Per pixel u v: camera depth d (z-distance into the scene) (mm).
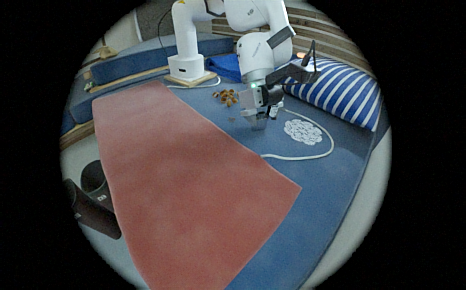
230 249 194
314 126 404
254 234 209
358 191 269
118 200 238
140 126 390
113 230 601
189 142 349
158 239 201
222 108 461
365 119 337
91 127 568
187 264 181
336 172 293
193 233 210
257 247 197
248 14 259
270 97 302
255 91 307
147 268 171
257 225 219
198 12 455
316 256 188
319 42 772
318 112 459
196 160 310
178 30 474
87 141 610
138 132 372
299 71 222
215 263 183
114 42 926
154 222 218
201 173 287
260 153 328
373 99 366
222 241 202
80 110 523
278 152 331
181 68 555
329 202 246
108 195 491
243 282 169
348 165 306
